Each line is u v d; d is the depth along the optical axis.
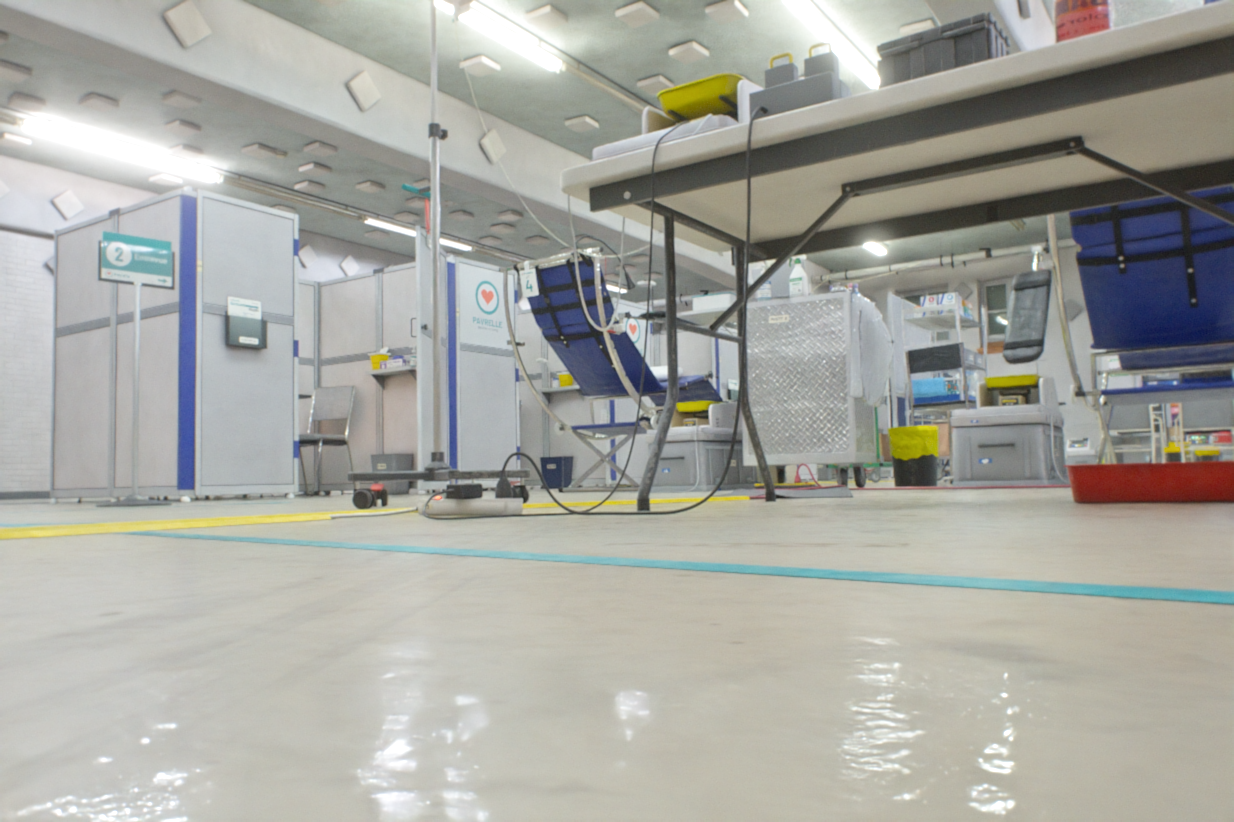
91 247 5.849
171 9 7.421
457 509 1.900
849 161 1.904
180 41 7.469
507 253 16.926
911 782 0.195
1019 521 1.214
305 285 7.716
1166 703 0.256
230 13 7.859
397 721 0.256
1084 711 0.250
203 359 5.298
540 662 0.335
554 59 8.916
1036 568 0.621
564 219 12.014
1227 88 1.580
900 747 0.221
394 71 9.364
